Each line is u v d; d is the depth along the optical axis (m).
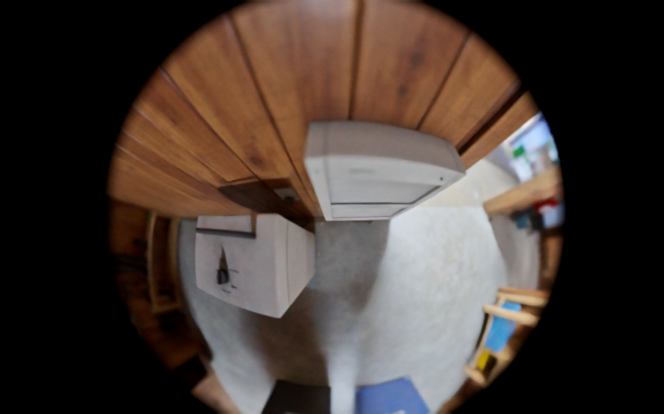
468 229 0.802
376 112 0.151
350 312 0.685
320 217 0.846
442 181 0.188
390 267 0.759
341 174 0.190
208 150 0.174
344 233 0.822
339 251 0.793
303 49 0.057
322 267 0.768
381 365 0.516
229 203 0.522
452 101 0.088
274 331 0.629
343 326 0.656
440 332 0.560
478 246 0.750
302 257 0.466
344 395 0.380
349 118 0.171
